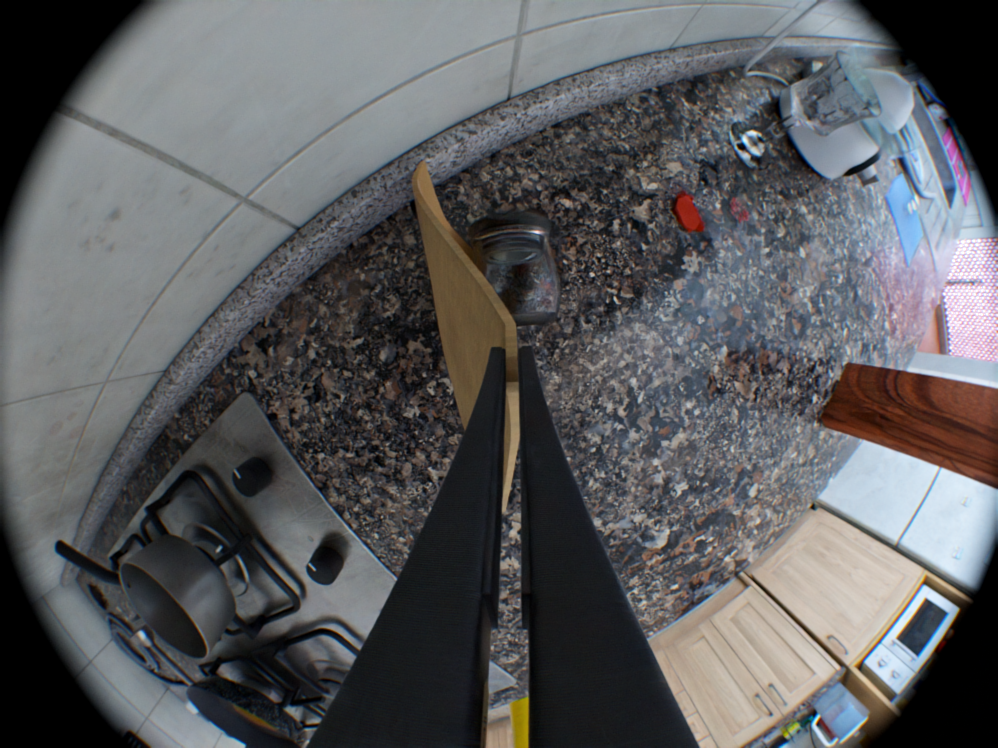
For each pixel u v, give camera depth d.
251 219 0.173
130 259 0.109
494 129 0.229
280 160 0.146
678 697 1.010
